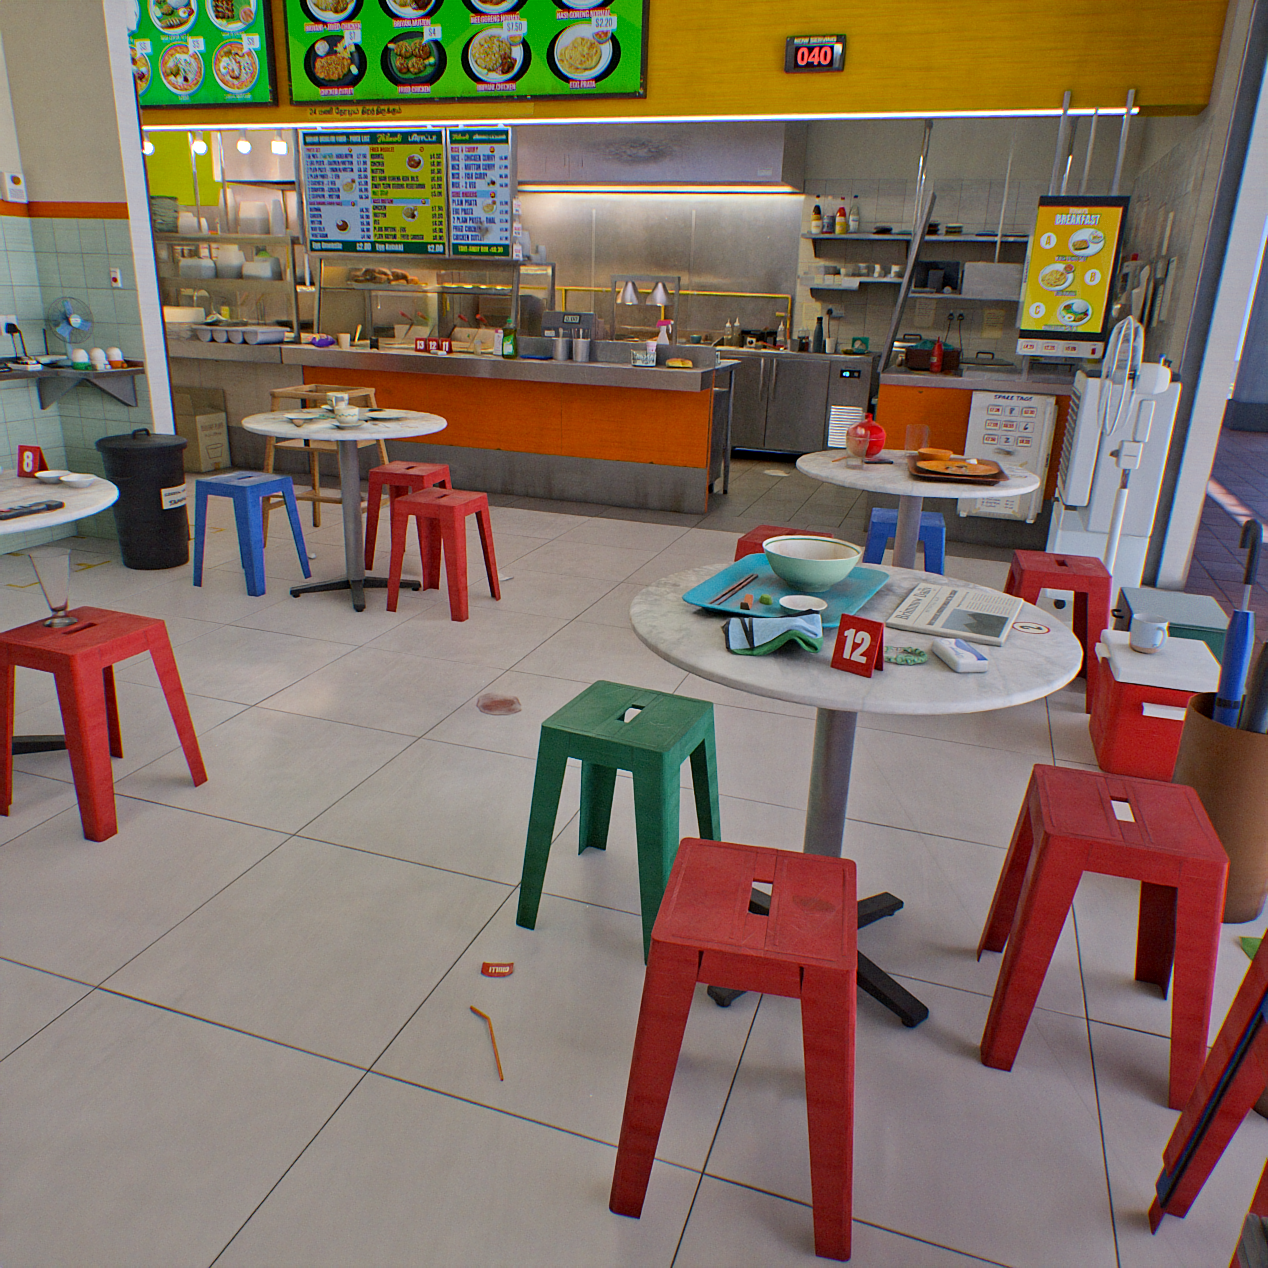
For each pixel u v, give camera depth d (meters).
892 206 7.561
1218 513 6.550
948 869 2.397
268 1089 1.686
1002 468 3.446
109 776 2.395
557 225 8.435
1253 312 10.687
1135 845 1.636
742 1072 1.756
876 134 7.455
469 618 4.044
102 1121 1.612
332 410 4.238
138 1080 1.695
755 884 2.310
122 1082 1.690
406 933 2.096
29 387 4.722
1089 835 1.661
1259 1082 1.376
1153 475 4.100
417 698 3.263
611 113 5.505
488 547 4.170
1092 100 4.774
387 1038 1.806
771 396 7.536
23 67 4.380
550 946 2.071
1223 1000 1.978
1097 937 2.160
